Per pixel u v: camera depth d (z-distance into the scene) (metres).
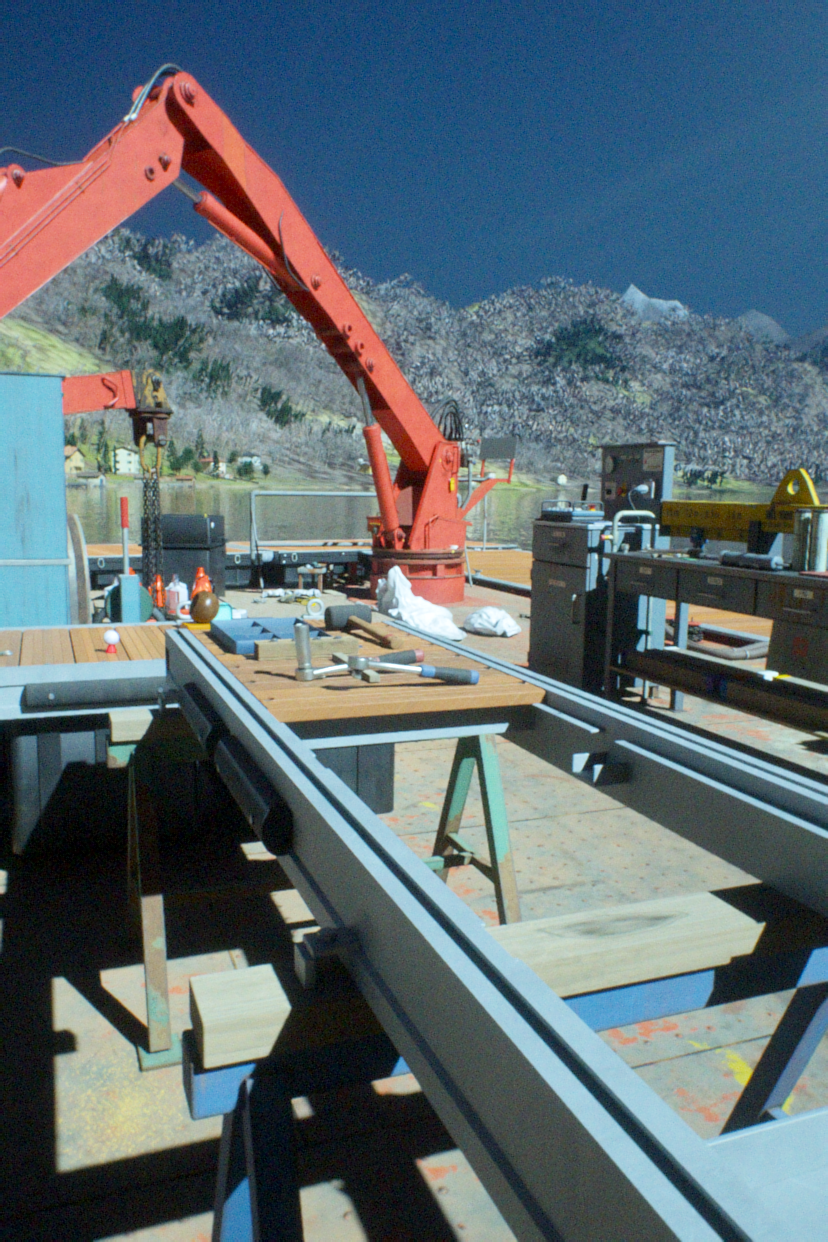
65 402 5.930
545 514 5.256
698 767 1.293
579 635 4.903
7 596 3.380
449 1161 1.574
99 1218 1.440
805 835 1.114
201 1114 0.882
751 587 3.673
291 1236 0.861
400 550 8.833
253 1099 0.880
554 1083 0.566
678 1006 1.070
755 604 3.666
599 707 1.543
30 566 3.393
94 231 5.953
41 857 2.816
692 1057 1.873
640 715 1.492
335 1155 1.584
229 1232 1.076
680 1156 0.506
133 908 2.239
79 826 2.688
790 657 5.254
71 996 2.059
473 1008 0.665
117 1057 1.843
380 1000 0.857
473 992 0.666
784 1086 1.359
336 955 0.984
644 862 2.849
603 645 4.910
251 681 1.716
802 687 3.863
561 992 0.991
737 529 4.212
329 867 1.026
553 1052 0.618
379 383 8.328
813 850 1.103
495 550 16.896
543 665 5.271
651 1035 1.946
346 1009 0.904
